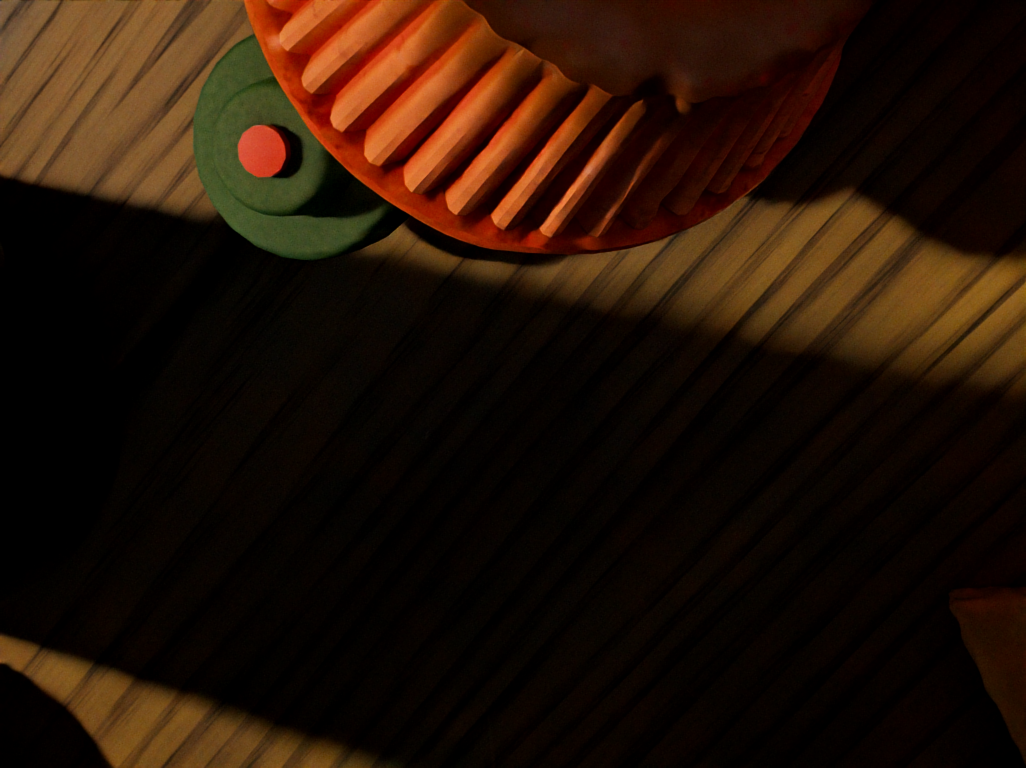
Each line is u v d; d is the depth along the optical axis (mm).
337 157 236
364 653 312
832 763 292
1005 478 276
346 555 309
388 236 297
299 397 306
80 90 307
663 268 285
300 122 262
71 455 302
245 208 275
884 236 274
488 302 294
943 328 274
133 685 326
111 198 309
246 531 314
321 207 269
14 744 336
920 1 267
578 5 202
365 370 302
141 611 323
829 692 290
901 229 273
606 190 230
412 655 309
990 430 275
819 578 287
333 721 316
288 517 311
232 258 307
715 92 206
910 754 288
